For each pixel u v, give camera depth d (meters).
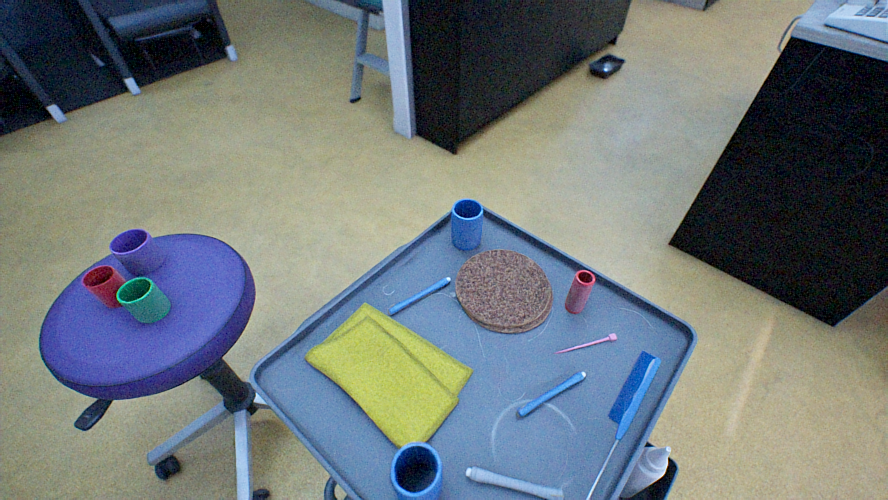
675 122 2.363
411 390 0.460
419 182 1.959
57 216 1.755
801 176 1.283
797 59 1.132
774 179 1.336
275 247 1.670
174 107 2.339
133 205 1.810
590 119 2.362
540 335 0.515
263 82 2.551
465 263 0.574
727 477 1.154
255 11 3.298
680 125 2.343
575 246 1.714
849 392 1.326
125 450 1.162
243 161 2.032
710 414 1.269
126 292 0.717
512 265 0.574
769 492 1.132
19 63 1.978
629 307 0.546
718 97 2.565
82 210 1.782
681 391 1.315
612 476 0.412
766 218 1.420
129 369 0.680
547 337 0.514
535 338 0.513
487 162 2.074
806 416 1.272
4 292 1.498
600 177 2.017
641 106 2.471
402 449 0.366
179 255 0.836
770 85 1.203
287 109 2.354
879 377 1.362
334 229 1.744
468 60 1.776
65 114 2.266
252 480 1.121
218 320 0.747
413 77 1.979
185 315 0.745
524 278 0.560
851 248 1.306
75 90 2.411
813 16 1.133
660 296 1.557
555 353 0.498
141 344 0.705
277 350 0.475
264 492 1.067
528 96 2.507
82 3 2.049
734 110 2.467
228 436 1.193
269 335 1.410
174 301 0.764
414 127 2.178
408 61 1.911
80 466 1.133
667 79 2.706
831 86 1.119
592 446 0.431
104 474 1.121
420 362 0.481
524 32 2.001
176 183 1.912
